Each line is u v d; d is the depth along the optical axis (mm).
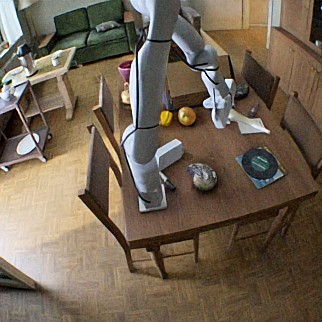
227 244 1569
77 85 3241
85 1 3530
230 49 3558
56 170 2181
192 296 1360
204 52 715
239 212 894
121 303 1360
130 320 1280
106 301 1371
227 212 901
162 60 549
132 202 975
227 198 942
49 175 2148
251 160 1042
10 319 1223
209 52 709
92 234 1715
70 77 3466
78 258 1588
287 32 2317
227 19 4042
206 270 1466
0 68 2633
